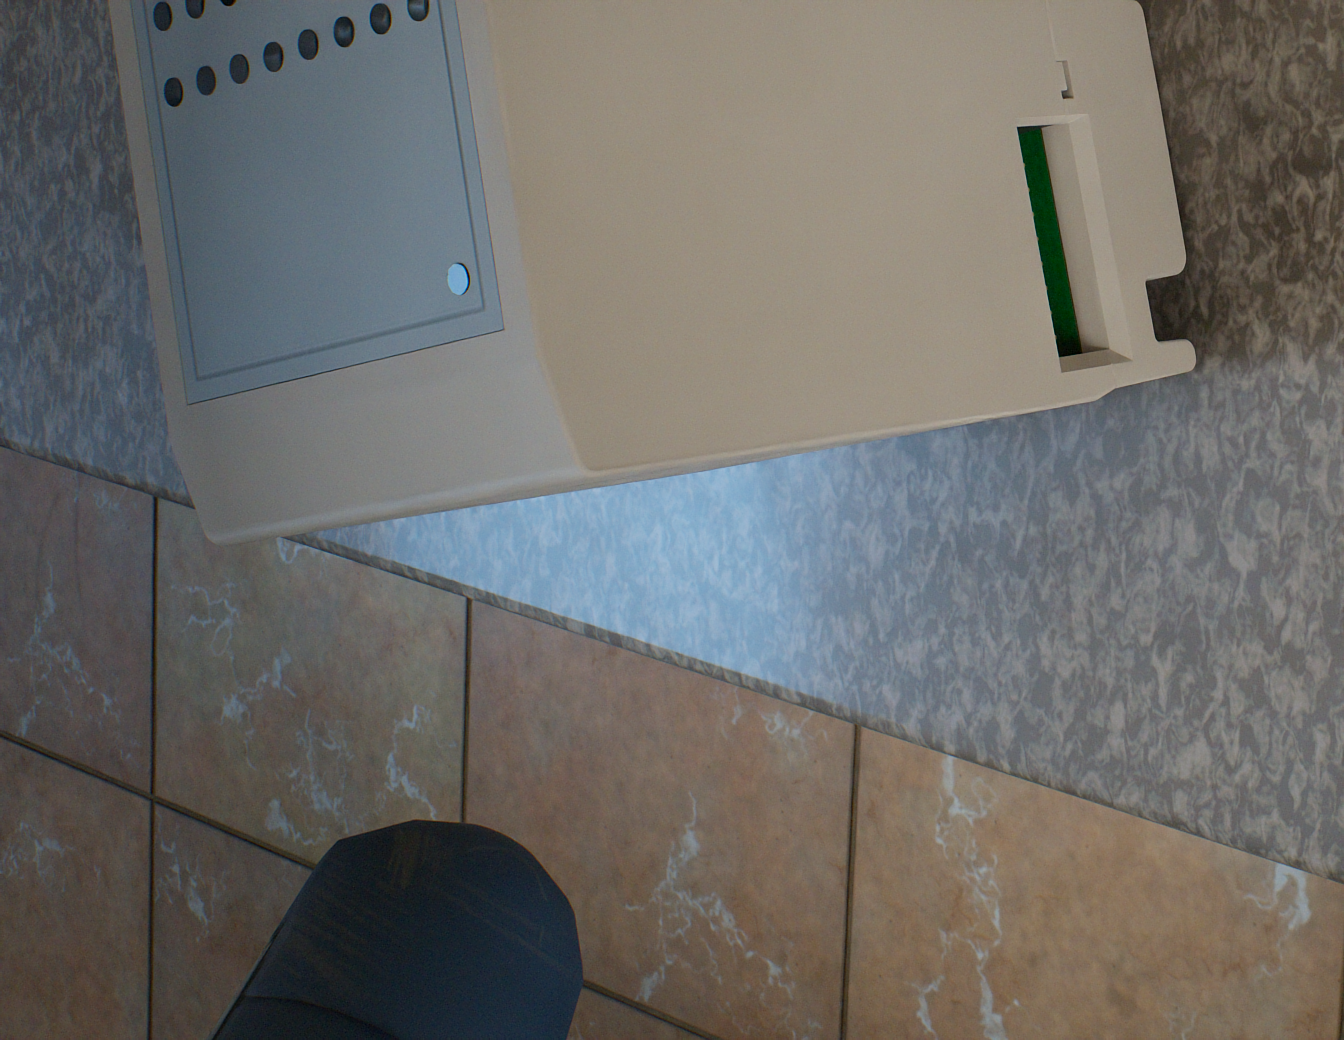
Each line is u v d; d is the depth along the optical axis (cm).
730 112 24.8
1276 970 143.5
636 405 23.4
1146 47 29.6
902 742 157.9
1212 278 29.5
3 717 213.2
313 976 15.7
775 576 33.8
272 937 16.4
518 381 22.9
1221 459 29.6
